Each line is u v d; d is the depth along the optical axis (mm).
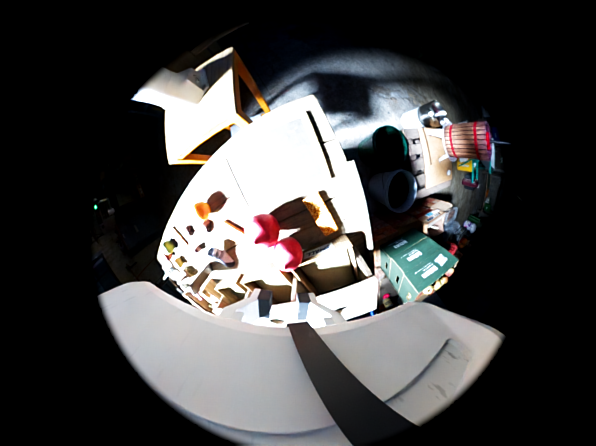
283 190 244
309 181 236
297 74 399
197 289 275
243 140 178
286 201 266
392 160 688
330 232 295
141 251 588
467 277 1070
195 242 313
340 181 246
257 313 61
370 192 961
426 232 605
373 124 666
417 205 815
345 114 640
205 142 644
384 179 706
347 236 320
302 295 79
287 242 248
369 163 789
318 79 439
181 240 290
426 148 506
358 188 221
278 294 429
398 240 715
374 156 631
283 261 231
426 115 322
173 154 173
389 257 654
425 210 697
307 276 373
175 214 249
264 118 163
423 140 475
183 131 143
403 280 516
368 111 599
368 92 478
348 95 527
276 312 256
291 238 272
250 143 185
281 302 473
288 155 208
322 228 289
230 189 239
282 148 199
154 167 538
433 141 451
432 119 297
